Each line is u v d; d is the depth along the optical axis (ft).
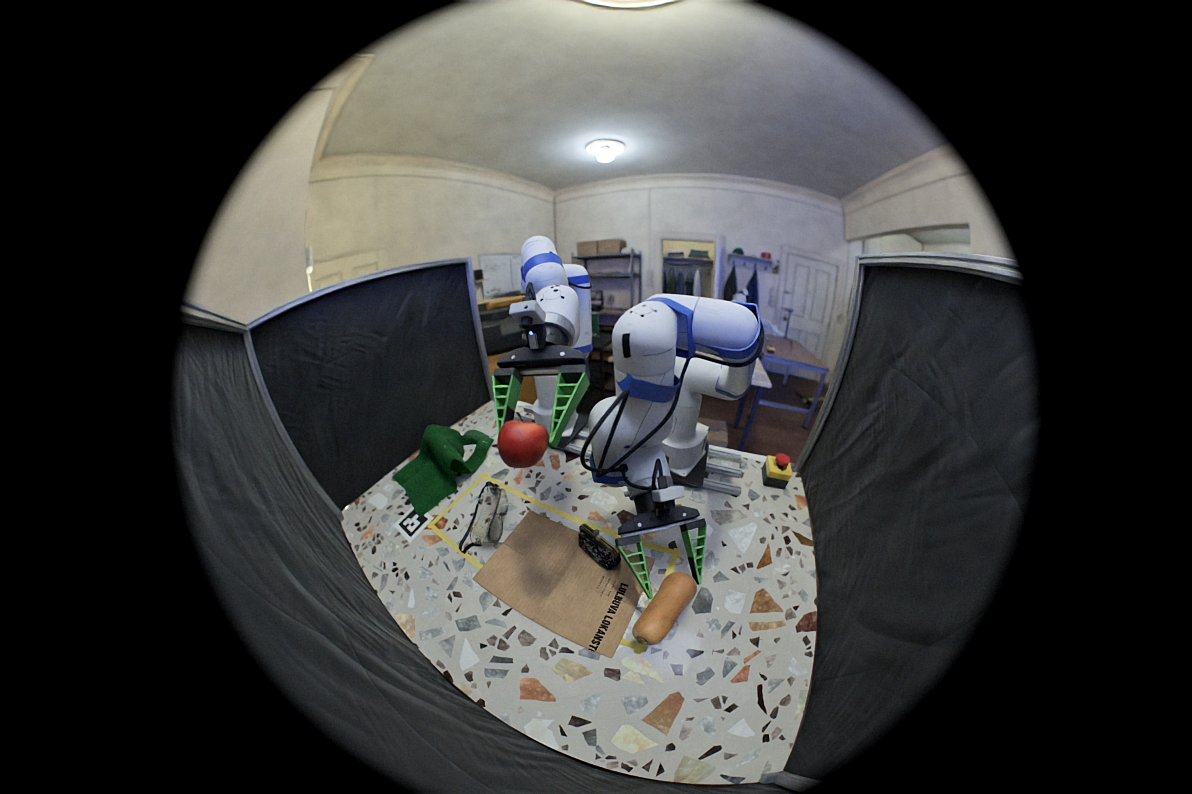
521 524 1.573
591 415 1.125
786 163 4.503
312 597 0.252
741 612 0.940
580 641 0.888
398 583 0.990
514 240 10.138
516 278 11.123
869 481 0.826
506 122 3.556
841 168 2.947
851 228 5.488
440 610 0.924
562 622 0.984
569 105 3.226
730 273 10.167
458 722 0.250
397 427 1.998
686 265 13.093
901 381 0.656
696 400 1.687
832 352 9.580
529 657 0.786
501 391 1.078
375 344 1.612
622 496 1.826
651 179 8.974
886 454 0.725
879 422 0.837
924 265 0.312
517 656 0.781
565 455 2.262
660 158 6.782
